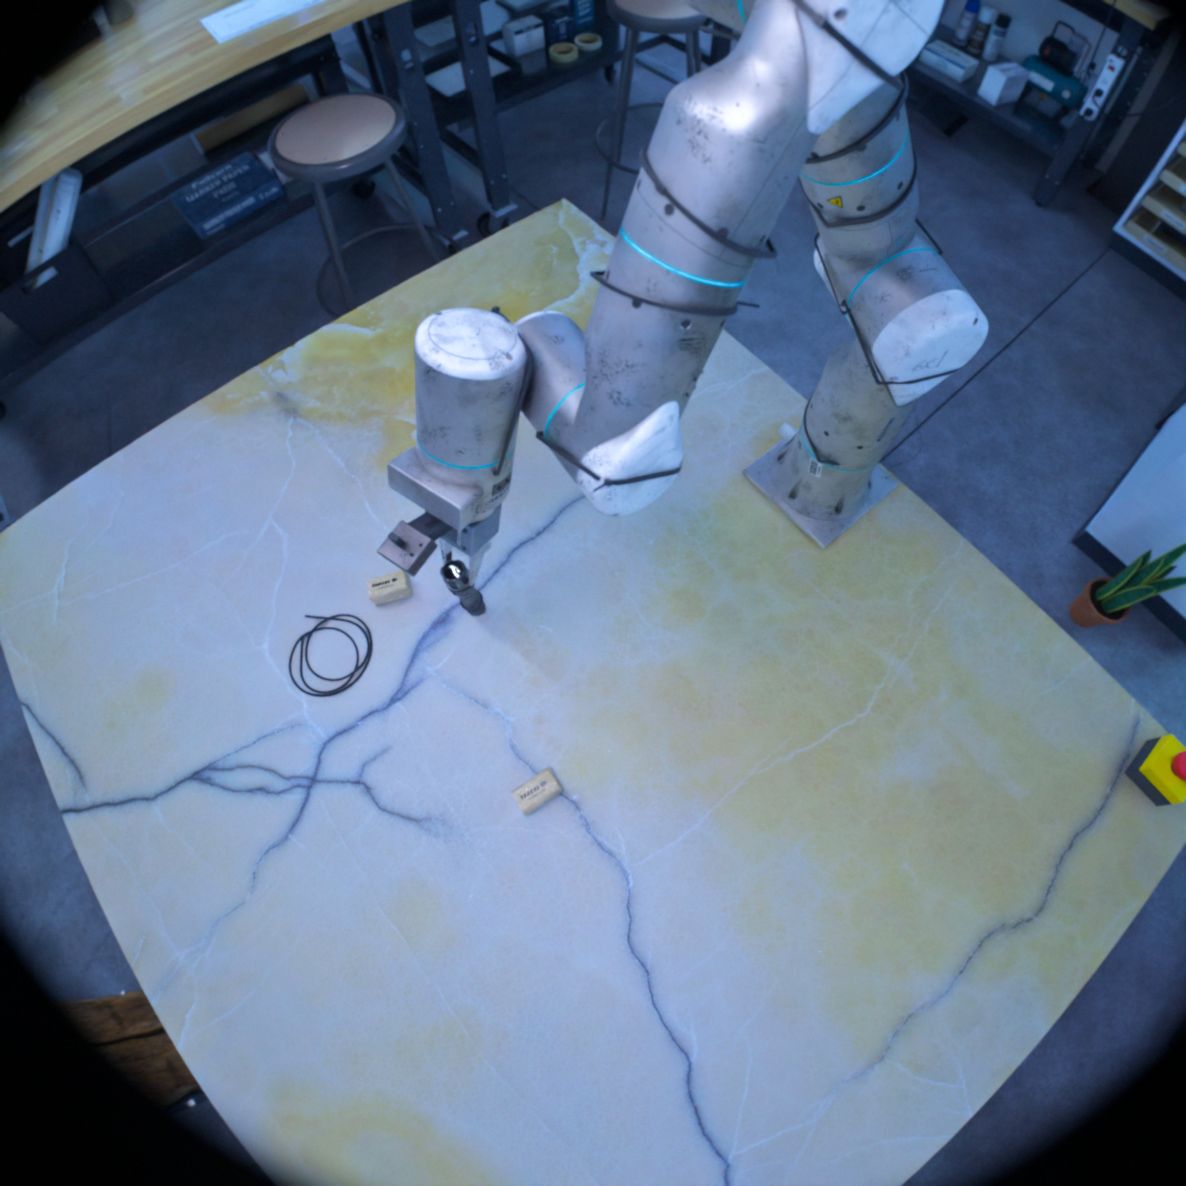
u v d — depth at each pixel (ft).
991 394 6.840
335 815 2.669
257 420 3.558
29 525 3.254
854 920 2.512
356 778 2.739
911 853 2.624
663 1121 2.190
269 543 3.224
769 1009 2.369
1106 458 6.505
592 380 1.730
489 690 2.916
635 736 2.835
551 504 3.338
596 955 2.456
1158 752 2.628
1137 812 2.674
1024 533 6.104
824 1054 2.293
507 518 3.300
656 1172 2.104
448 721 2.854
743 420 3.581
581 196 8.165
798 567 3.196
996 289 7.558
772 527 3.291
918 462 6.442
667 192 1.375
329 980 2.384
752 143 1.271
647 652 3.000
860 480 3.060
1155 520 5.094
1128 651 5.582
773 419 3.586
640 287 1.521
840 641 3.032
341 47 7.937
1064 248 7.953
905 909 2.527
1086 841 2.627
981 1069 2.243
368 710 2.869
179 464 3.429
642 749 2.811
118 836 2.586
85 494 3.343
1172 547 5.099
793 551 3.234
